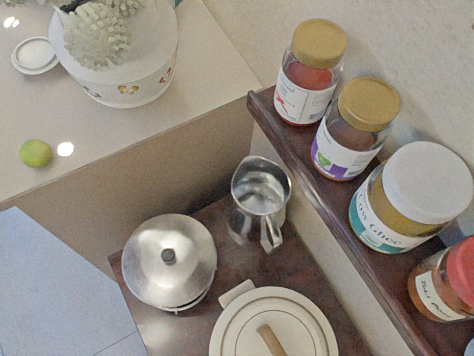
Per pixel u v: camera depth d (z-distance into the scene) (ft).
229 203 2.412
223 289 2.601
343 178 1.474
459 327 1.309
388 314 1.362
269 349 2.016
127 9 1.543
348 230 1.394
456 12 0.996
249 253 2.712
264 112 1.593
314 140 1.481
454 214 1.081
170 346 2.438
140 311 2.518
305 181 1.503
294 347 2.119
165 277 2.214
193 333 2.477
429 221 1.107
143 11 1.576
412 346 1.305
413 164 1.141
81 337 4.289
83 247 2.937
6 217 4.823
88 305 4.433
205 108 2.186
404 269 1.384
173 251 2.213
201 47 2.374
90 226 2.707
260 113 1.612
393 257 1.400
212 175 3.049
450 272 1.087
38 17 2.415
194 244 2.304
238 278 2.636
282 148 1.572
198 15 2.486
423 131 1.283
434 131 1.240
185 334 2.472
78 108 2.147
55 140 2.056
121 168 2.289
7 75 2.218
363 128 1.203
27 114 2.115
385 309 1.366
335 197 1.490
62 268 4.594
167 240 2.305
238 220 2.364
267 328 2.062
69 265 4.612
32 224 4.801
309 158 1.557
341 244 1.459
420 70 1.183
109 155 2.047
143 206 2.876
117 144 2.063
